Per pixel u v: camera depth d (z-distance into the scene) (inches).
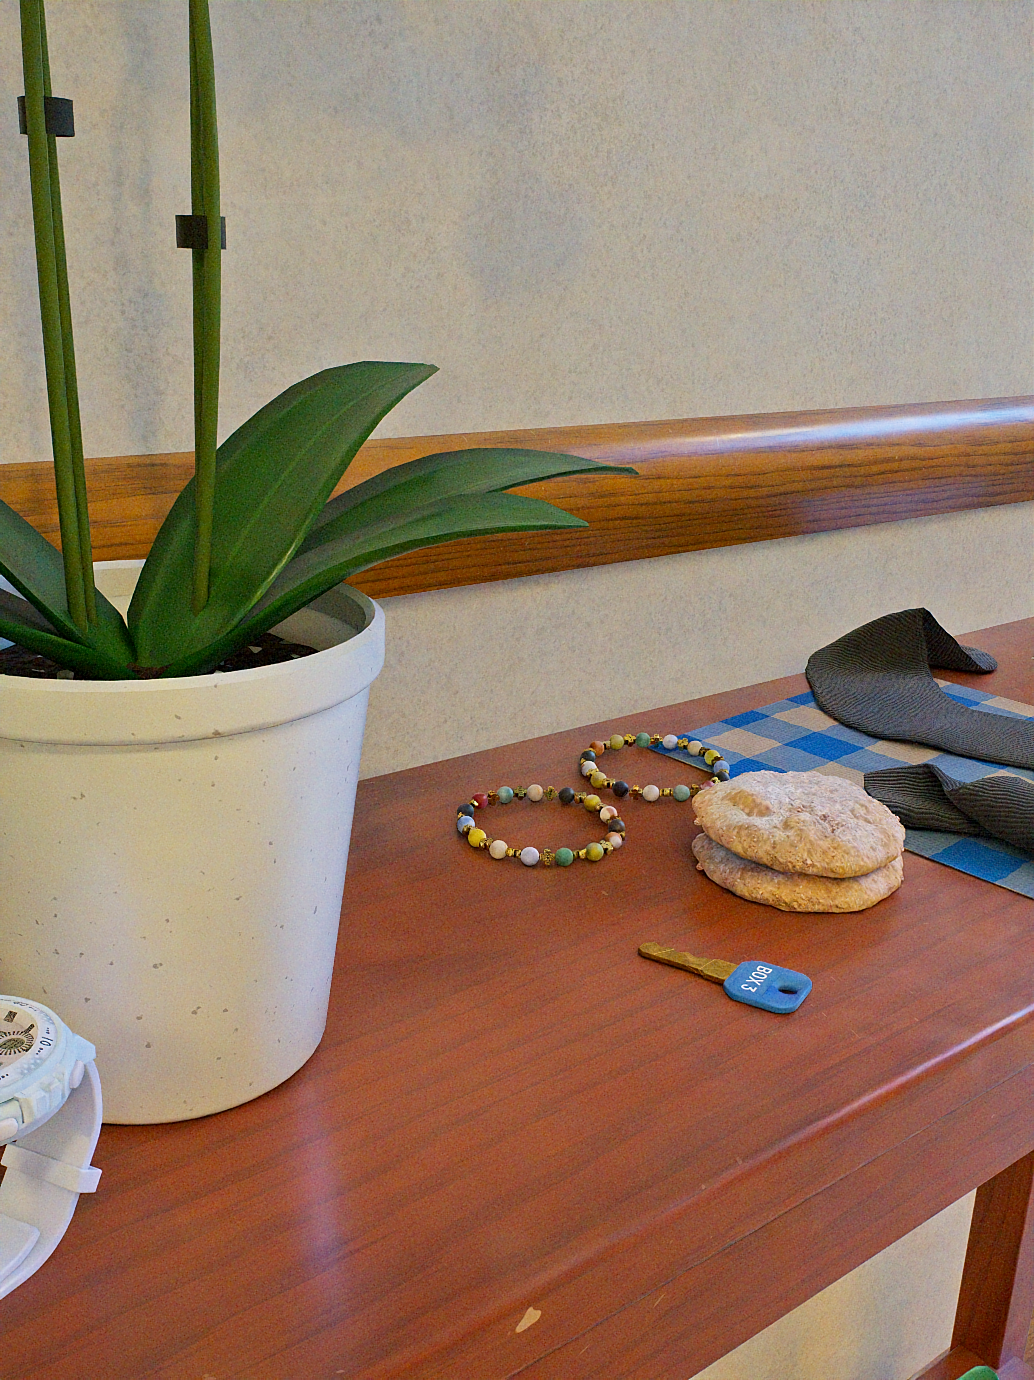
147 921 12.55
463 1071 14.78
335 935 14.70
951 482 31.80
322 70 20.23
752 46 25.37
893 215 29.14
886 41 27.58
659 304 25.64
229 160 19.71
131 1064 13.23
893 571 32.59
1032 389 34.22
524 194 23.07
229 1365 10.82
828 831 18.66
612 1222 12.56
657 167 24.73
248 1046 13.67
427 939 17.56
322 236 20.95
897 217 29.24
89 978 12.79
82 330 19.04
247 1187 12.85
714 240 26.08
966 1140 18.84
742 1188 13.38
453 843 20.40
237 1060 13.65
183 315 19.90
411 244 21.96
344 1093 14.32
